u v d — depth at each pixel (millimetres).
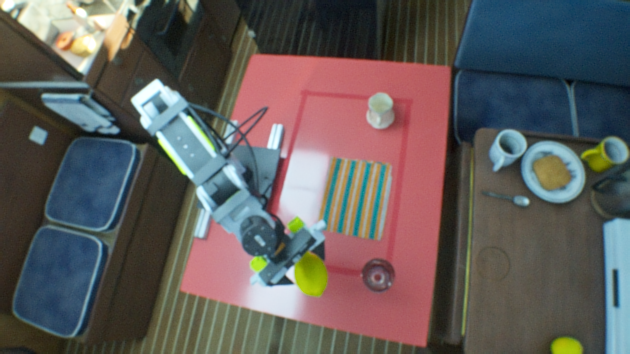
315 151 1081
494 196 957
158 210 1743
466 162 1042
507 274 881
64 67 1110
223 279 988
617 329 731
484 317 855
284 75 1207
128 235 1525
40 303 1360
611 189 818
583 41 1121
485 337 838
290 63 1222
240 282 976
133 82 1440
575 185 911
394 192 990
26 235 1521
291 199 1039
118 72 1348
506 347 819
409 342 844
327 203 1008
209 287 987
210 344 1651
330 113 1119
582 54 1180
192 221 1906
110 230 1480
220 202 622
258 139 1133
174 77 1714
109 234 1496
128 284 1564
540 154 970
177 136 633
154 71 1562
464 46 1304
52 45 1323
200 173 621
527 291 856
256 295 955
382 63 1153
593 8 982
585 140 946
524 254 890
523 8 1064
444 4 2133
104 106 1367
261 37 1775
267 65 1237
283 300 938
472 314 864
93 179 1535
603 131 1245
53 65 1103
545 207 921
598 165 895
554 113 1310
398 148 1035
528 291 855
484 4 1090
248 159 1072
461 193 1013
